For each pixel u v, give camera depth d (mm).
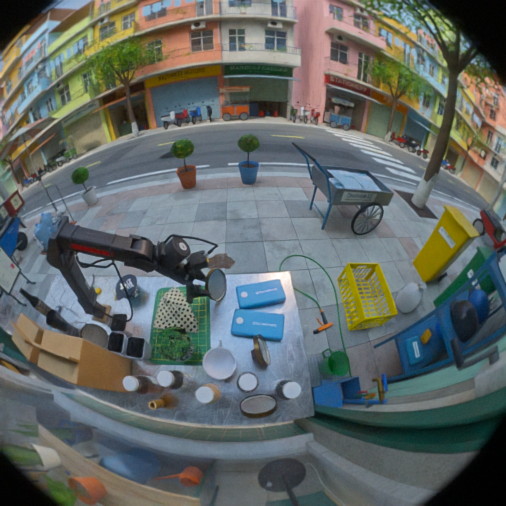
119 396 376
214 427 806
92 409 559
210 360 473
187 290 490
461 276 834
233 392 425
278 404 393
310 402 386
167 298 622
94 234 339
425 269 1388
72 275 354
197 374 460
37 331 263
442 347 677
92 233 337
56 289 634
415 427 122
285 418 360
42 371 772
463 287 387
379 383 476
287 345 518
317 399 732
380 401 422
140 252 384
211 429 763
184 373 404
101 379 295
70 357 225
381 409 388
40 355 220
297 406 383
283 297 604
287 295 640
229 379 452
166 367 469
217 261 1750
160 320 576
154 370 458
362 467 152
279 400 401
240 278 697
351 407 599
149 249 414
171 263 432
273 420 359
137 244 397
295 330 550
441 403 144
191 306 617
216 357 486
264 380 447
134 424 588
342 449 276
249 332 526
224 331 558
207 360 463
